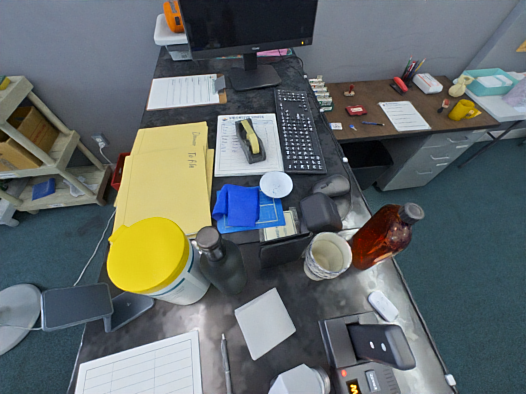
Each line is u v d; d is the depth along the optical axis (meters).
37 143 1.317
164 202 0.548
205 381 0.374
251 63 0.923
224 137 0.703
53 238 1.615
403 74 1.482
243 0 0.685
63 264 1.510
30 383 1.158
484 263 1.556
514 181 1.985
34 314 1.315
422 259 1.566
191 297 0.397
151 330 0.415
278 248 0.374
